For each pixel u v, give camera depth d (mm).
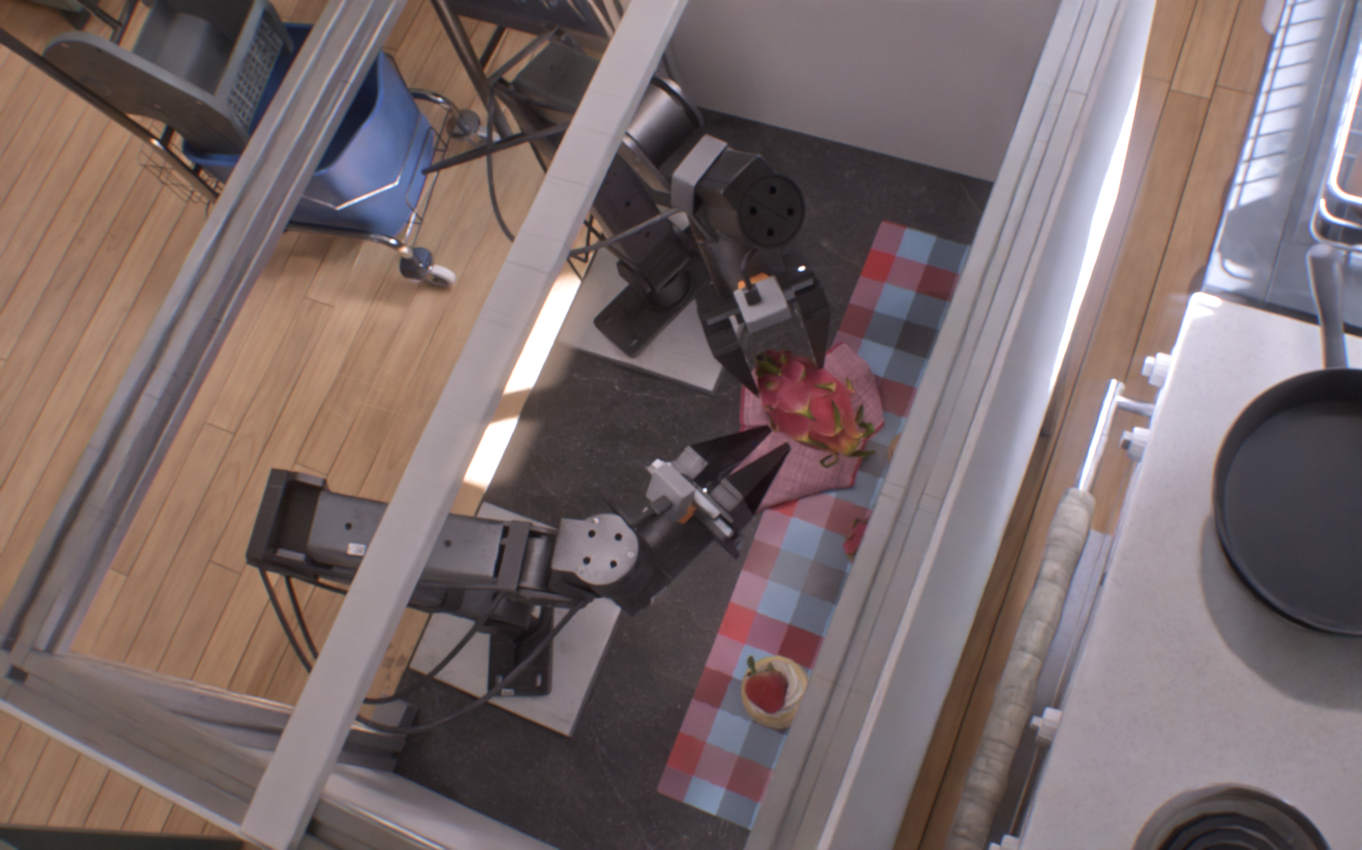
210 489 2489
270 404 2528
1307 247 1297
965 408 803
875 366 1526
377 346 2525
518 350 867
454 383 859
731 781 1395
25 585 889
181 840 2050
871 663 761
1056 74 872
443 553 1122
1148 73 2409
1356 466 1199
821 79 1512
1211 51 2400
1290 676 1167
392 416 2466
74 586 895
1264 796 1132
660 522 1106
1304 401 1226
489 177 1150
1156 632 1203
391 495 2410
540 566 1116
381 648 813
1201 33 2417
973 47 1332
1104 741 1179
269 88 2474
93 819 2303
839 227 1598
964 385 808
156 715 837
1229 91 2365
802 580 1456
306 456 2473
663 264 1455
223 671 2353
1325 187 1230
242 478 2484
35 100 2938
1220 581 1208
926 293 1545
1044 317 1013
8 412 2648
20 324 2720
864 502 1473
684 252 1464
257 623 2374
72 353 2667
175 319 948
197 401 2564
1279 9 1628
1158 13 2449
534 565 1115
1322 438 1214
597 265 1624
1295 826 1120
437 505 831
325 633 2340
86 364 2649
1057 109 871
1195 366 1283
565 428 1576
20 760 2371
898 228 1582
